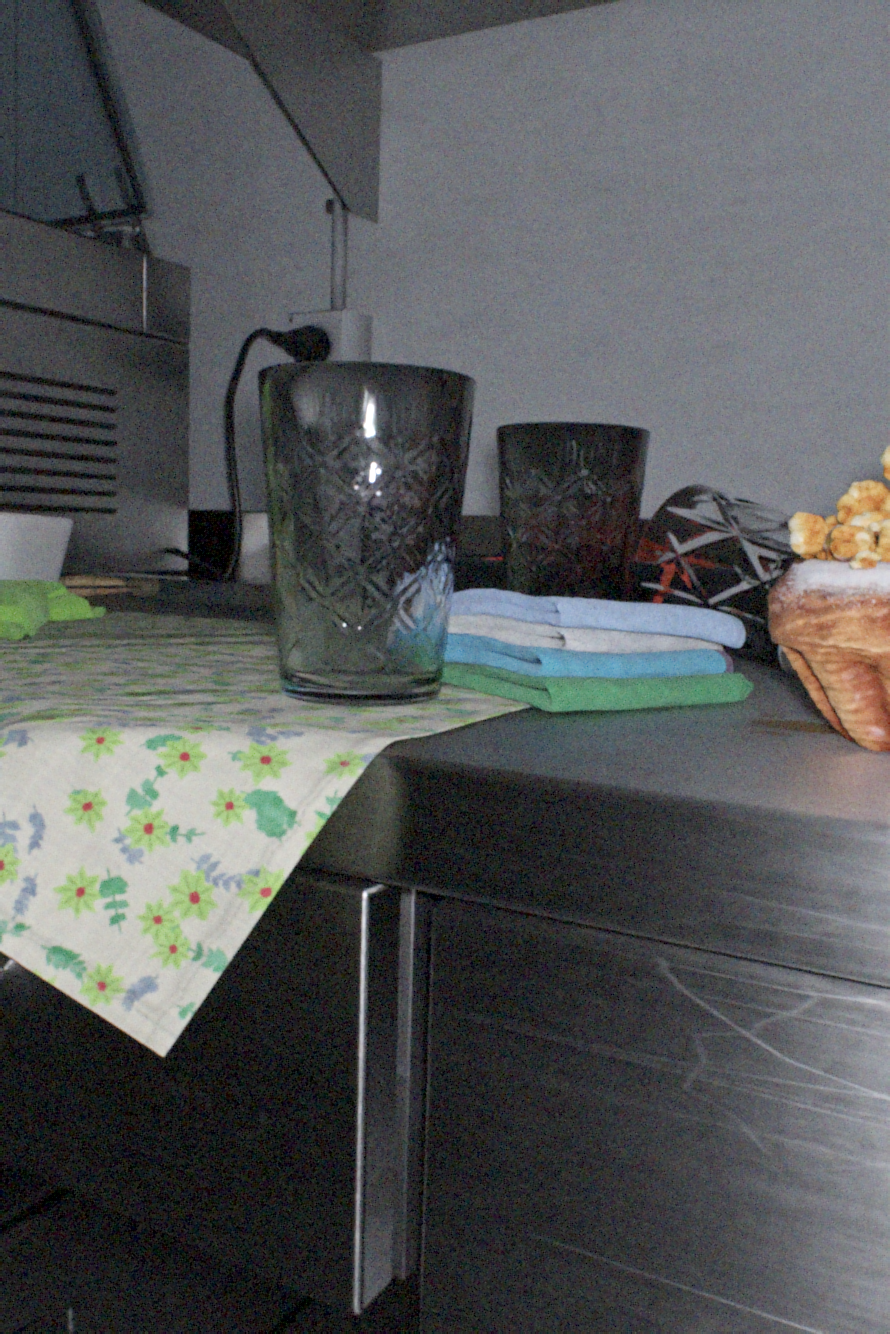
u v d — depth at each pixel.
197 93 1.245
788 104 0.941
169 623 0.736
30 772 0.320
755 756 0.348
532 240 1.065
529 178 1.061
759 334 0.970
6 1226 1.182
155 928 0.319
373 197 1.134
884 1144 0.275
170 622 0.744
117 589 0.984
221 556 1.232
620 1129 0.310
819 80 0.927
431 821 0.326
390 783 0.332
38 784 0.319
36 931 0.311
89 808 0.320
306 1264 0.371
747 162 0.962
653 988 0.302
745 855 0.282
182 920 0.320
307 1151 0.366
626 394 1.033
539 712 0.422
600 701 0.420
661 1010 0.301
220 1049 0.381
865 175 0.917
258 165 1.212
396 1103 0.373
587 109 1.027
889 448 0.371
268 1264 0.379
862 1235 0.280
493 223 1.083
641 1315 0.312
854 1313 0.283
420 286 1.128
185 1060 0.390
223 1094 0.382
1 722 0.356
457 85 1.089
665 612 0.466
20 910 0.310
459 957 0.331
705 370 0.995
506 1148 0.329
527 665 0.434
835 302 0.937
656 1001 0.302
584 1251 0.319
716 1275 0.300
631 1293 0.313
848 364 0.936
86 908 0.317
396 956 0.364
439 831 0.325
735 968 0.292
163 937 0.319
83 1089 0.417
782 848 0.277
